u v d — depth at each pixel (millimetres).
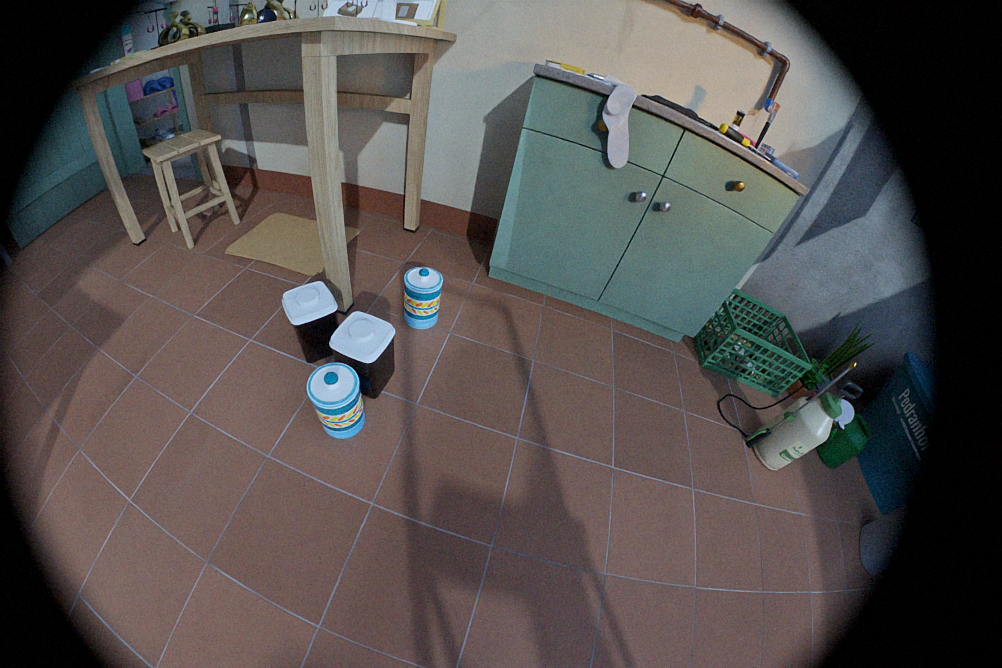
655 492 827
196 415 761
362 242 1378
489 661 527
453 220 1491
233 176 1600
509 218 1072
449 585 626
